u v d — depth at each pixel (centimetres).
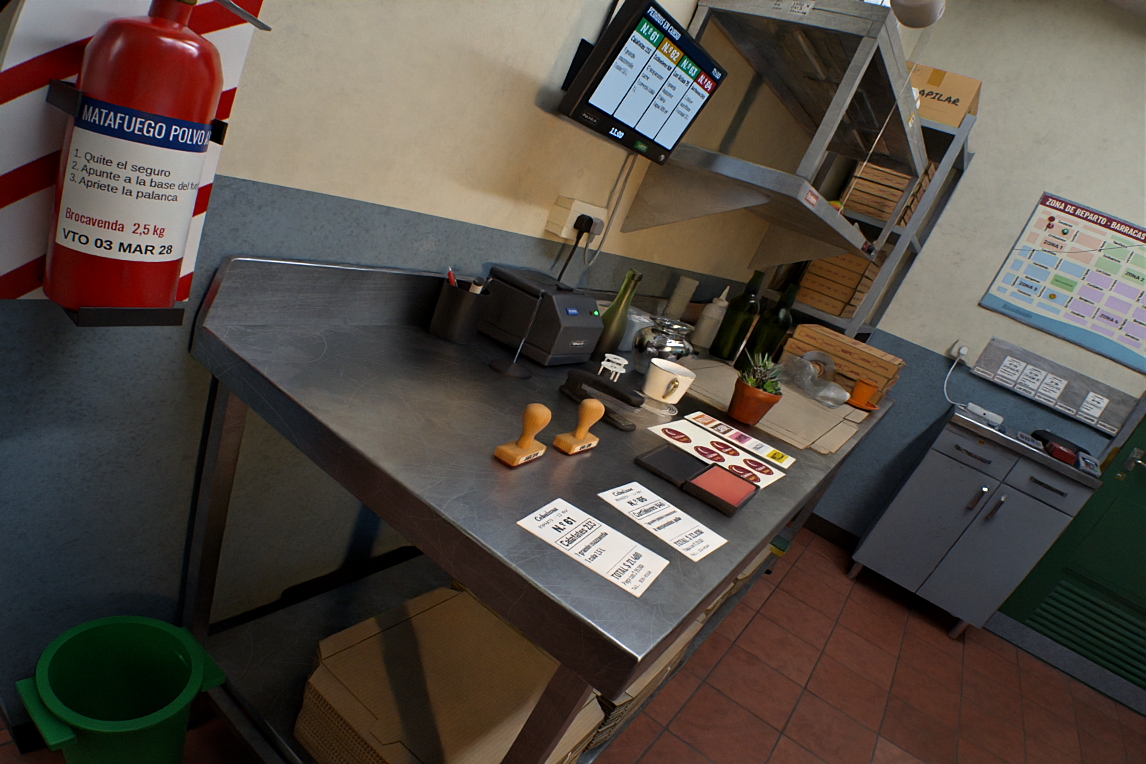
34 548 71.8
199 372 79.6
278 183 74.1
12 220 52.9
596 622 46.1
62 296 52.1
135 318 55.6
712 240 187.3
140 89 46.0
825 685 180.9
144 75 45.6
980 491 221.3
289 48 65.5
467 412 75.1
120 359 69.9
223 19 58.0
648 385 108.5
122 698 83.6
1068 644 230.5
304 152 74.5
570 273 136.5
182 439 82.7
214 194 68.6
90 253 50.7
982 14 227.1
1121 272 213.9
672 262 173.9
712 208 130.4
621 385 89.6
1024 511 213.5
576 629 46.3
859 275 227.8
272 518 105.2
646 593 51.9
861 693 182.3
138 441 77.3
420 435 65.2
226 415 77.1
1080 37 208.5
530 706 93.5
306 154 74.9
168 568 92.1
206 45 49.0
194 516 91.3
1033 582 237.5
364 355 81.3
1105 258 216.4
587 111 90.1
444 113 87.6
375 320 94.2
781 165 197.8
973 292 244.5
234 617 110.5
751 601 214.2
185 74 47.7
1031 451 209.2
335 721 81.7
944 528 229.2
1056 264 226.2
